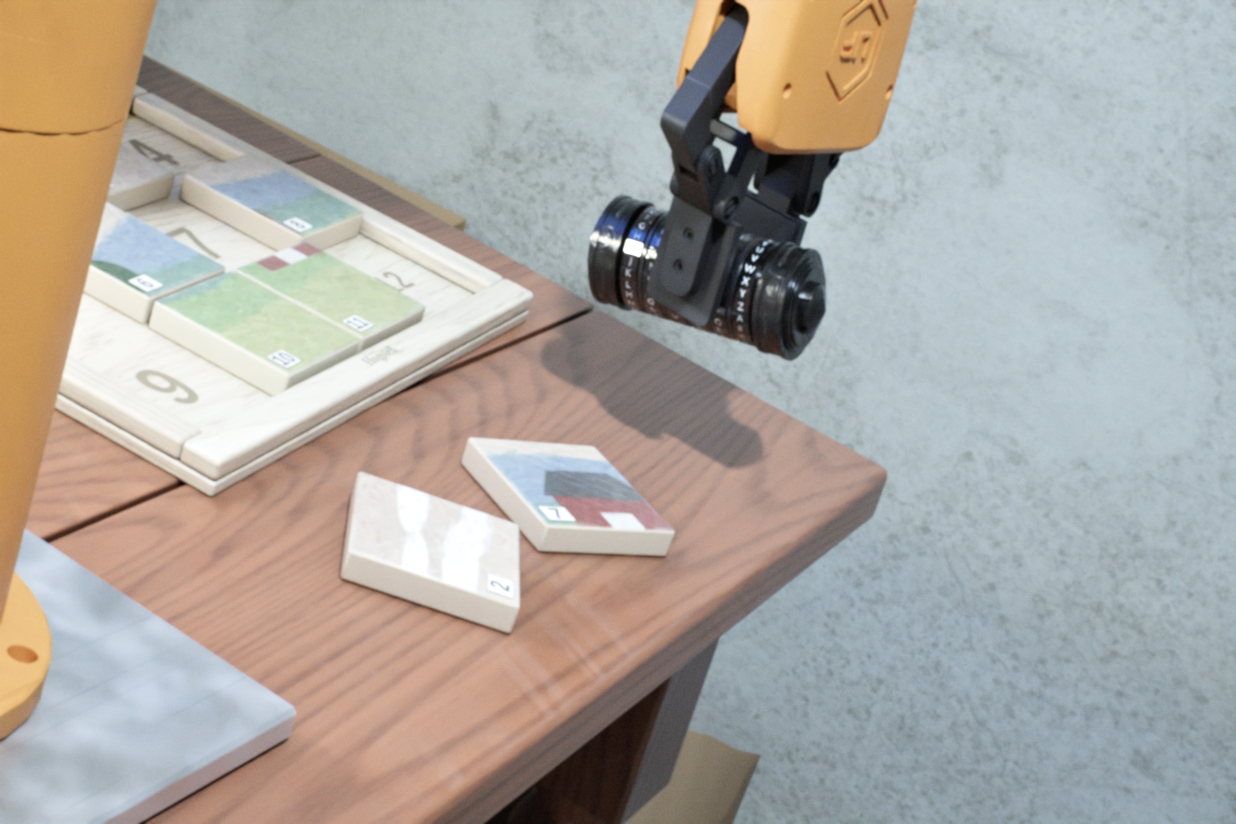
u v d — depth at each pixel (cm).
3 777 66.7
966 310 158.8
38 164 62.0
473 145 171.5
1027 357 157.7
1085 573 158.4
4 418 64.8
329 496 91.1
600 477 98.5
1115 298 154.7
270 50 177.0
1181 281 152.8
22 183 61.9
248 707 74.2
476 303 109.8
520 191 170.6
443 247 114.5
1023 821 162.9
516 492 94.6
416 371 102.9
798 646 167.6
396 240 113.9
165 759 70.2
